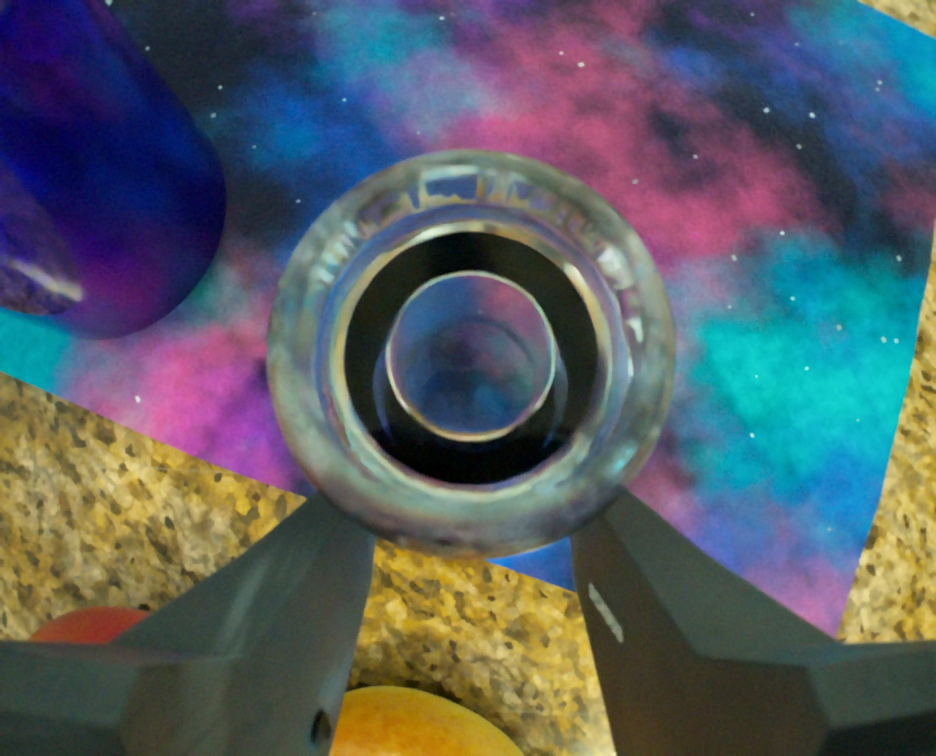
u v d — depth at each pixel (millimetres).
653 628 82
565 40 263
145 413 252
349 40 263
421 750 208
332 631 98
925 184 253
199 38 267
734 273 253
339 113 262
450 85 261
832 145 256
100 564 250
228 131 264
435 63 262
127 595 248
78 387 254
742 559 241
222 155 263
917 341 252
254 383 251
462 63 262
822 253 252
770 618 75
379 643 245
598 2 267
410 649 244
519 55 262
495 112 260
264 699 75
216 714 63
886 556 243
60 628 198
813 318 250
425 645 244
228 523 251
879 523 245
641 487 245
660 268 253
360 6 265
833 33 264
